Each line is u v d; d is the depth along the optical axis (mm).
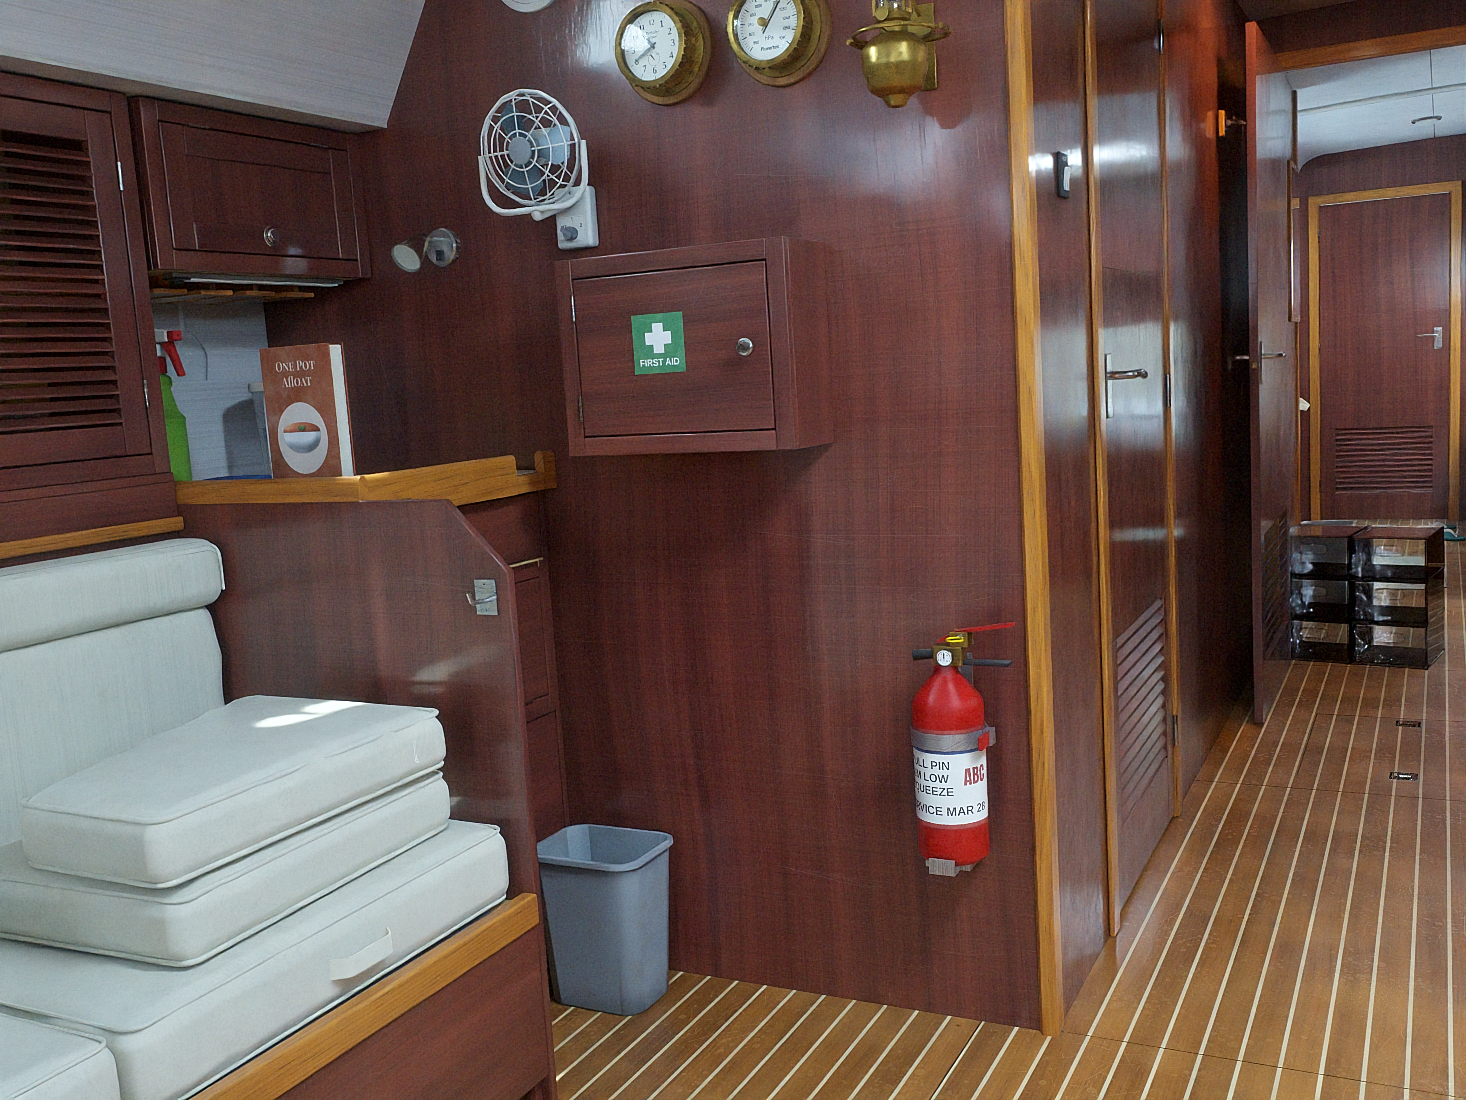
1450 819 2960
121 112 2047
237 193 2250
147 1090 1388
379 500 1957
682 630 2340
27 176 1923
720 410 2077
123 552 1960
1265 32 4196
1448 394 7346
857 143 2075
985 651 2101
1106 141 2421
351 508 1978
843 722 2228
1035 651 2053
